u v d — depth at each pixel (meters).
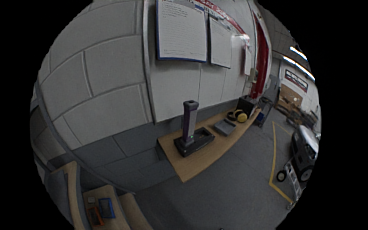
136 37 0.185
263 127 1.796
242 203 0.558
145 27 0.161
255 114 0.727
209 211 0.606
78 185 0.144
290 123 1.552
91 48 0.118
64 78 0.097
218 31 0.235
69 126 0.185
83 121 0.229
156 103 0.367
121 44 0.176
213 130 0.544
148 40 0.203
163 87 0.342
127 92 0.291
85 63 0.136
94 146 0.307
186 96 0.429
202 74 0.399
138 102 0.338
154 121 0.408
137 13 0.112
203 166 0.346
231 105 0.812
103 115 0.278
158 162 0.666
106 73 0.208
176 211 0.653
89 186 0.389
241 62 0.505
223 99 0.629
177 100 0.415
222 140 0.466
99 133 0.299
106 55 0.171
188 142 0.410
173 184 0.962
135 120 0.374
